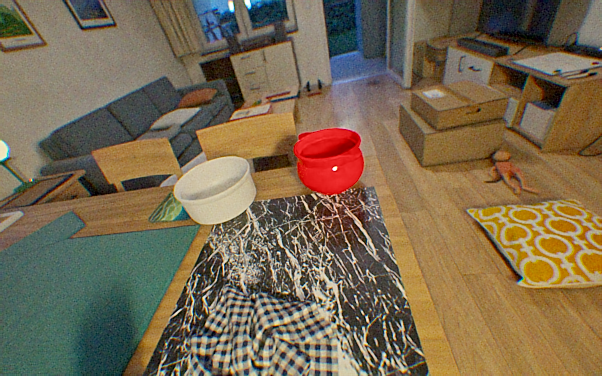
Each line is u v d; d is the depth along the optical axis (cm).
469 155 169.8
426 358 30.1
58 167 182.9
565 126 151.0
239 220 59.3
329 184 53.4
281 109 224.6
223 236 56.0
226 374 32.7
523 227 106.8
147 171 113.9
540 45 185.6
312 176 54.0
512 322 93.2
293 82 363.6
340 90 366.4
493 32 225.2
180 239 58.1
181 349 37.8
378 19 446.6
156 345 39.3
